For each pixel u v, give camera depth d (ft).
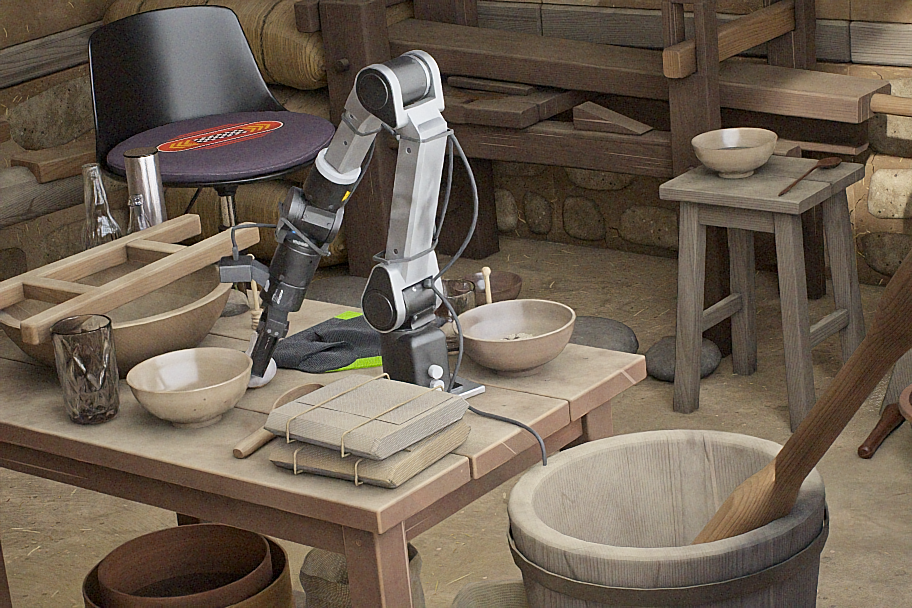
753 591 8.114
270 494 8.669
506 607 10.073
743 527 8.261
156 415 9.233
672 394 14.530
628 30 16.864
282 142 13.912
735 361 14.719
